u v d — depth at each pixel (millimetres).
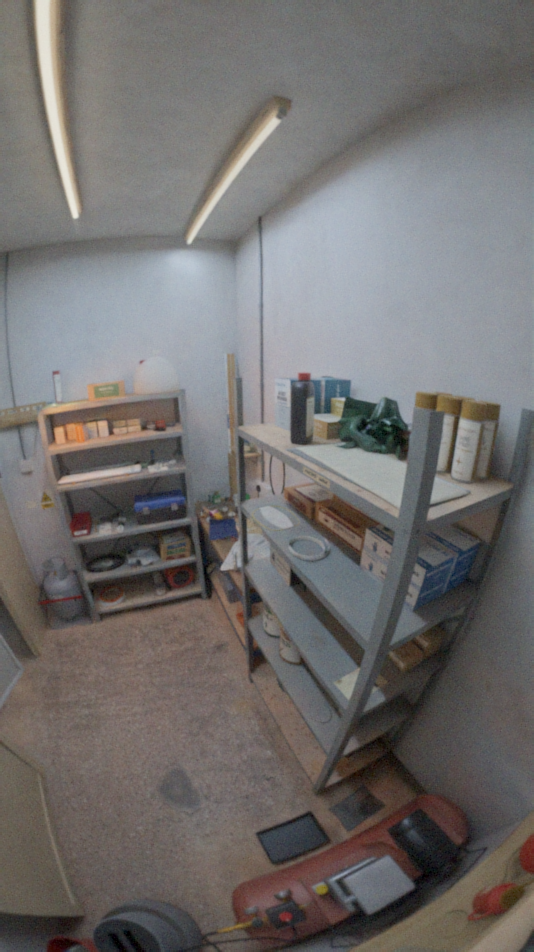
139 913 374
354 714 750
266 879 556
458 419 710
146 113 577
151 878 635
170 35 222
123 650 2090
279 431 1198
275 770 1298
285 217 1420
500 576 765
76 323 1877
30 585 2123
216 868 740
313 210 1197
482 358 724
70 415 2088
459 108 388
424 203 698
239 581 1741
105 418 2136
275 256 1617
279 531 1172
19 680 1642
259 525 1218
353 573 925
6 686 1519
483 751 750
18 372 1813
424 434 456
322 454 888
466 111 379
